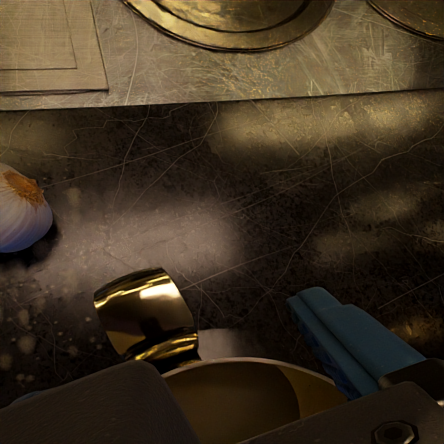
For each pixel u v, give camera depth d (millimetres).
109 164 286
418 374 67
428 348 299
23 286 257
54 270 263
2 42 441
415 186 328
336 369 85
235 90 490
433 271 314
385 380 68
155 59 480
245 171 304
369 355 78
